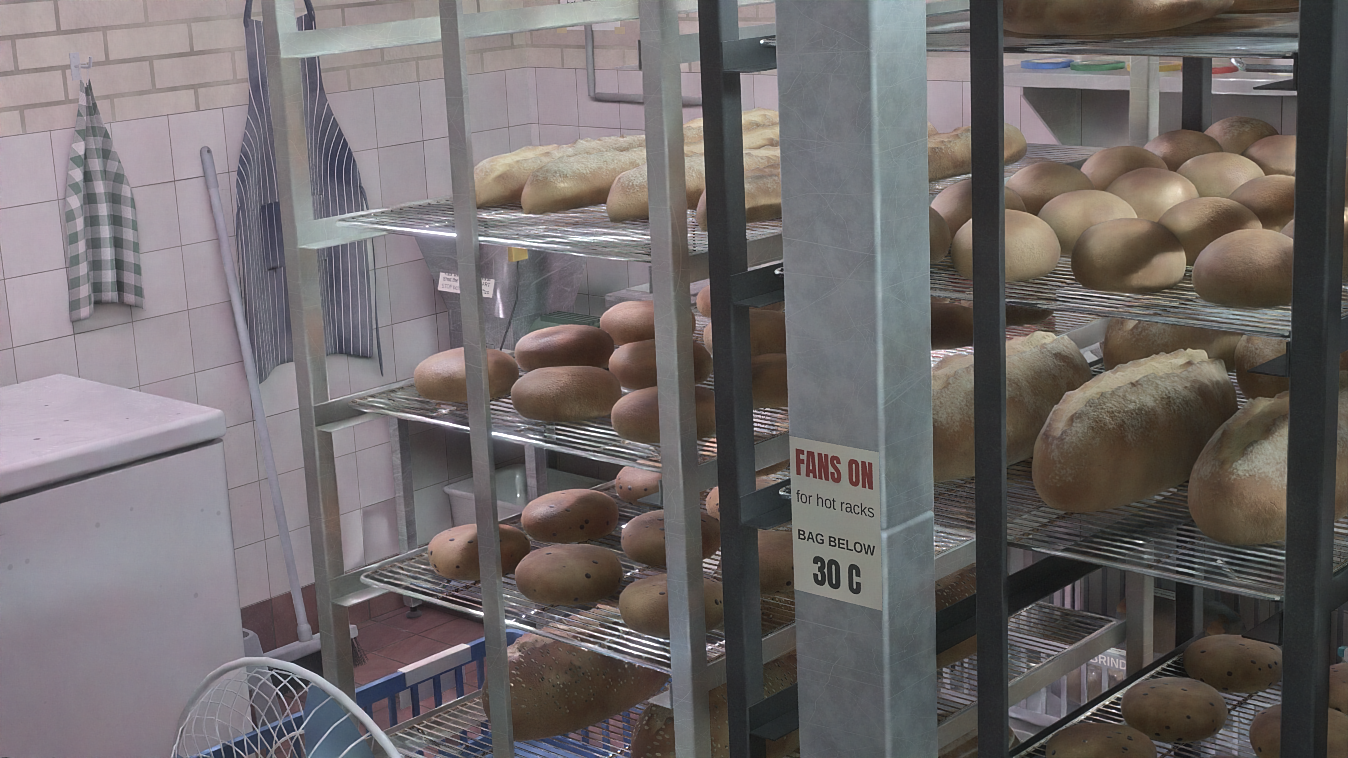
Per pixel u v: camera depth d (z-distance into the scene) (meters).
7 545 3.672
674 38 1.623
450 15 1.783
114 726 3.892
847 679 1.382
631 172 1.916
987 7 1.411
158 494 3.901
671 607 1.737
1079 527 4.554
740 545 1.668
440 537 2.071
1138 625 2.350
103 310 4.563
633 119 5.219
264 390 4.925
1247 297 1.401
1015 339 1.802
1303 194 1.274
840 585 1.368
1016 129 2.150
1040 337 1.793
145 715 3.943
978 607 1.525
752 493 1.667
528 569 1.972
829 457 1.351
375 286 5.071
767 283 1.647
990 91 1.424
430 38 2.079
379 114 5.085
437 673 3.030
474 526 2.091
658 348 1.683
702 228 1.835
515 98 5.426
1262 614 4.288
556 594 1.951
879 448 1.322
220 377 4.824
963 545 2.083
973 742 2.306
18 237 4.383
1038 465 1.573
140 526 3.880
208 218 4.742
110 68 4.499
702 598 1.737
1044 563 2.032
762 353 2.117
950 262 1.633
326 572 2.069
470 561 2.029
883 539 1.336
